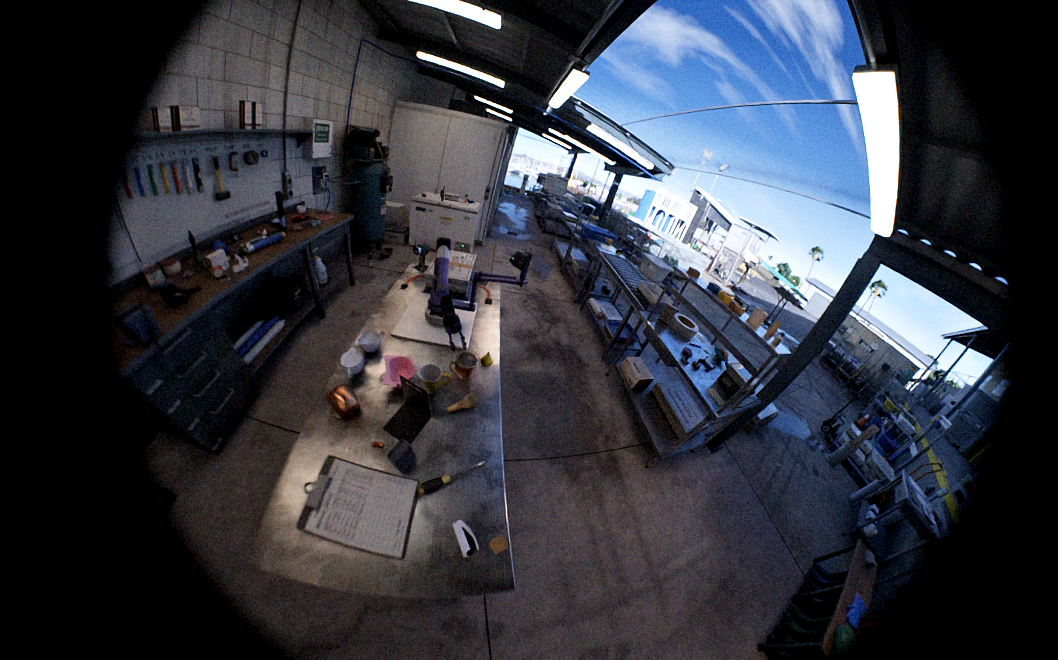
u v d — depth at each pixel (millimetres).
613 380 2392
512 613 570
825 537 896
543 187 8293
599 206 11359
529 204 10622
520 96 3405
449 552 368
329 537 261
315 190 1700
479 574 344
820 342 1172
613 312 3175
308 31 751
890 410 2378
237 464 476
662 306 2129
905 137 333
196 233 528
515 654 396
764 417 2049
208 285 508
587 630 541
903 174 474
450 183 3642
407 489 461
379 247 2983
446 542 387
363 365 692
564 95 1996
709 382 1403
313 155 1415
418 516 416
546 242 5968
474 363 935
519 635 480
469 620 491
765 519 1164
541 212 9670
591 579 793
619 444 1710
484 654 369
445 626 434
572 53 1215
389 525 360
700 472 1583
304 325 1461
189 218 460
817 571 623
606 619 597
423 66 2920
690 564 888
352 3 948
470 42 1822
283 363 1107
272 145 979
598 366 2521
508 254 4451
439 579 302
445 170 3501
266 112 795
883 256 799
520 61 1997
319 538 247
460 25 1479
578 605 656
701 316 1411
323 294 1638
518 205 9505
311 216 1504
